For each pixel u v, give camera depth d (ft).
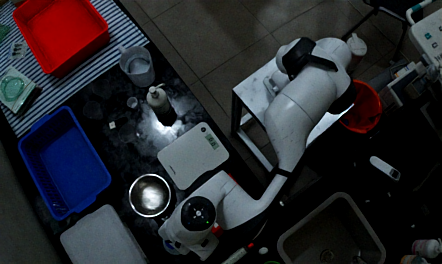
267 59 7.269
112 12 4.663
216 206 2.293
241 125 6.570
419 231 3.688
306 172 6.748
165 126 4.267
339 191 3.882
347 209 3.969
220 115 7.110
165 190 4.070
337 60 2.687
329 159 6.757
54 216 3.762
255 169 6.843
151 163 4.192
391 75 6.326
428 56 3.837
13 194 3.912
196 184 2.452
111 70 4.479
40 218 4.175
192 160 4.099
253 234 2.392
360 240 4.102
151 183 4.120
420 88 5.225
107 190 4.173
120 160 4.231
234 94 4.905
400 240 3.696
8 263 2.929
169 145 4.155
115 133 4.303
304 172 6.752
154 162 4.192
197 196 2.256
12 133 4.438
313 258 4.288
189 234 2.244
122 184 4.172
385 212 3.781
